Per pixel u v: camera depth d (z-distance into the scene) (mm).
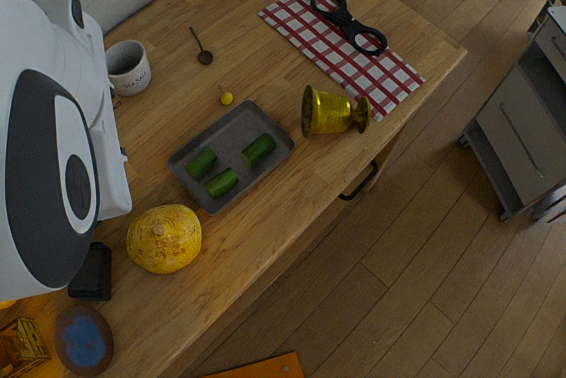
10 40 146
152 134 755
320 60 828
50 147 158
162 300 649
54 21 244
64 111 179
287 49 839
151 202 708
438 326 1460
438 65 851
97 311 618
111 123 361
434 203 1635
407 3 2048
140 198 709
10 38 145
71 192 175
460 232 1597
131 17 863
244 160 731
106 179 307
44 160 155
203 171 709
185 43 836
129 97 782
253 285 1264
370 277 1519
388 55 847
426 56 857
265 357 1398
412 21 896
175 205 645
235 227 700
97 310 634
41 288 165
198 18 864
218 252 684
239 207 713
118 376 597
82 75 238
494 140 1468
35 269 155
